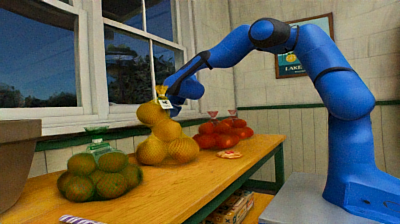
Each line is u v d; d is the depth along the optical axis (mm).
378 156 1581
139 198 438
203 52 748
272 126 1997
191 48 1553
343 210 514
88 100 916
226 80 2017
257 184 2104
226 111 1988
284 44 614
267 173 2051
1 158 360
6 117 668
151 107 716
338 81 506
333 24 1683
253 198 1162
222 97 1926
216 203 542
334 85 507
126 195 456
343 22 1648
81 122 824
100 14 926
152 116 692
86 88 911
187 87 827
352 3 1622
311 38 558
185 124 1372
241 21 2098
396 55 1514
